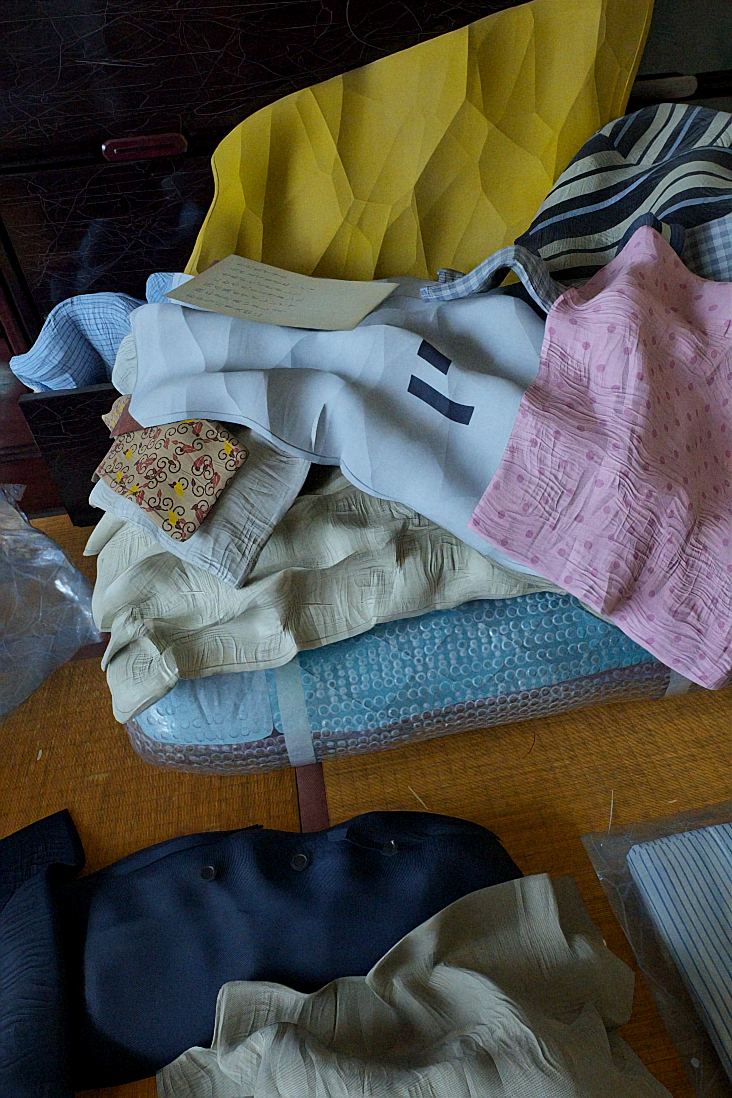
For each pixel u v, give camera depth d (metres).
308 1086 0.408
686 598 0.612
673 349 0.597
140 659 0.619
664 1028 0.534
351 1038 0.521
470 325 0.627
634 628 0.622
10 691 0.827
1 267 0.850
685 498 0.581
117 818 0.695
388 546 0.609
